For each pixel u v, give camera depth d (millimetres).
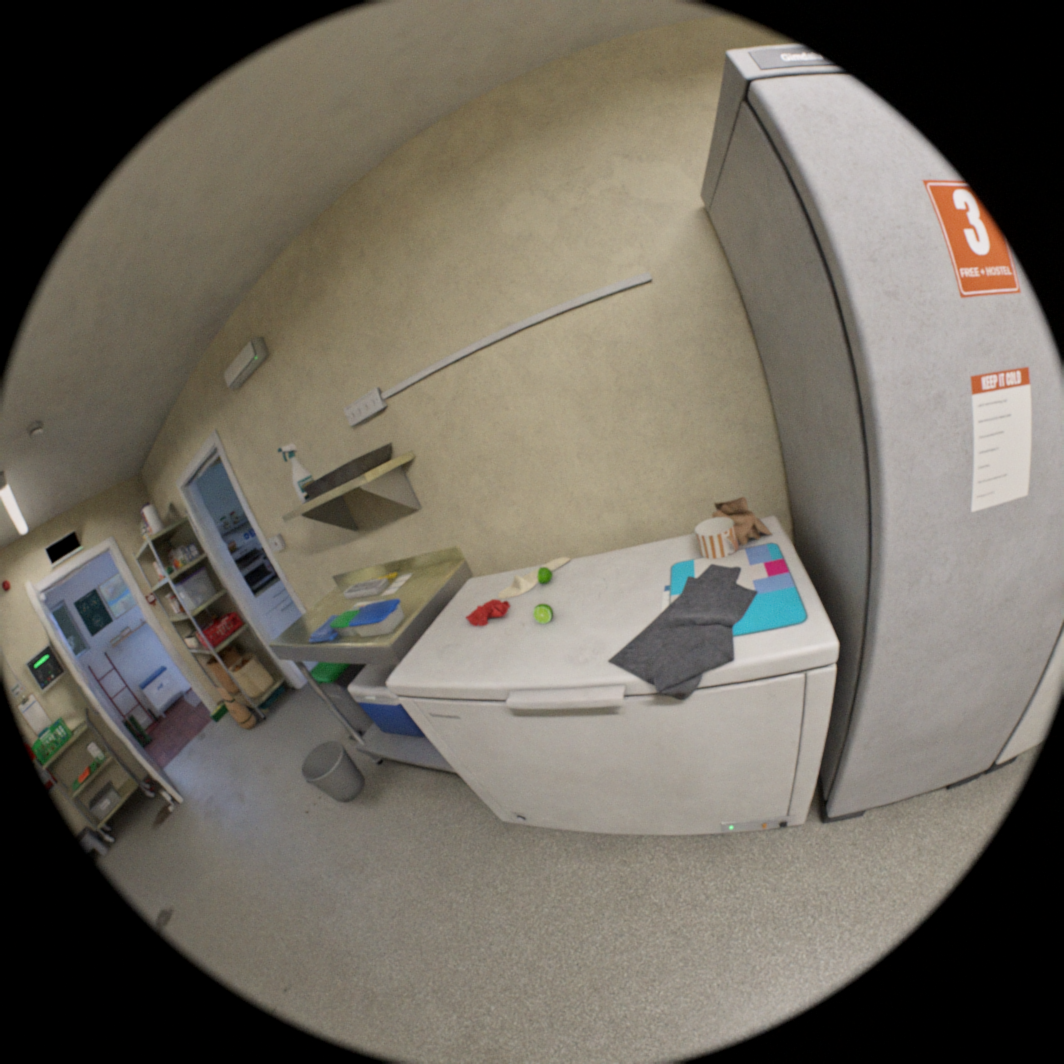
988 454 312
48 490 1340
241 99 385
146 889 898
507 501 1423
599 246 950
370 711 1739
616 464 1238
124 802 1607
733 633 690
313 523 1838
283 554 2065
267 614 2861
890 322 316
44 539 1582
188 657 2744
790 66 188
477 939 826
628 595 974
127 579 2325
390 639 1147
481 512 1478
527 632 996
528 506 1405
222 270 1072
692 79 585
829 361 471
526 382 1210
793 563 791
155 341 1168
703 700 687
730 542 928
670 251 896
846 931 440
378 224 1081
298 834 1401
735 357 975
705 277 900
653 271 940
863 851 624
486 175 920
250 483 1906
